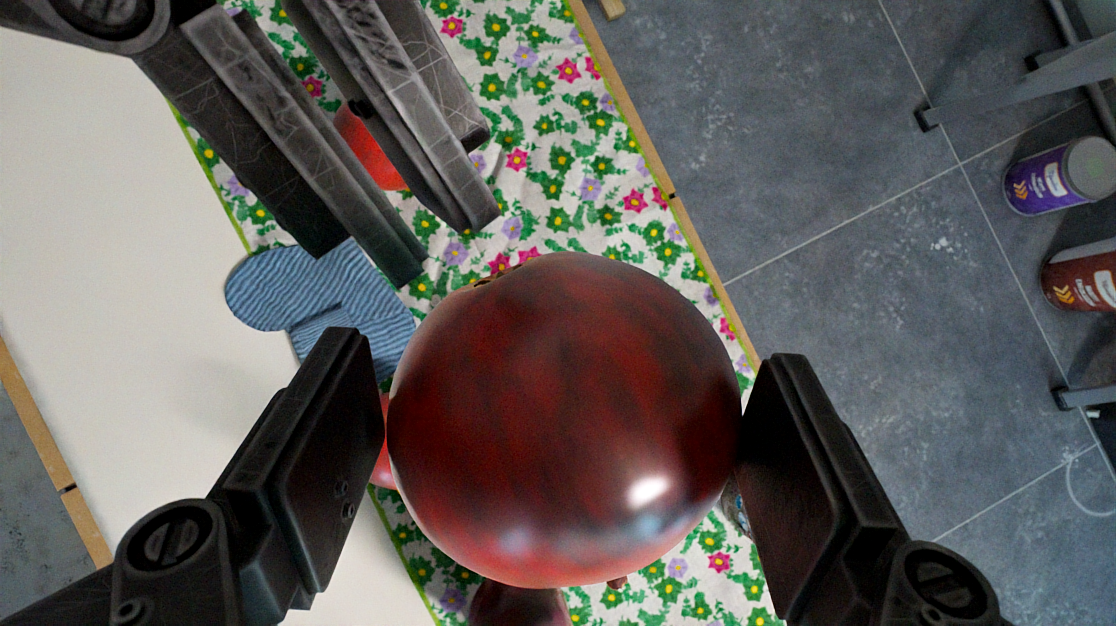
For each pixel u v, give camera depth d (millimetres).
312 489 85
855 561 77
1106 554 1385
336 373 94
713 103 1332
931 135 1384
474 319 100
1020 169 1354
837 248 1348
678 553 469
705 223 1317
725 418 100
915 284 1364
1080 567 1376
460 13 469
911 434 1347
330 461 91
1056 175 1260
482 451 91
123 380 433
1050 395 1387
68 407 428
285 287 442
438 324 106
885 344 1350
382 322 449
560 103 475
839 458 82
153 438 433
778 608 92
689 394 94
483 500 93
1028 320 1390
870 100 1372
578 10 481
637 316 97
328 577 94
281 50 454
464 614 450
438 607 448
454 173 77
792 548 89
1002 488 1364
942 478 1350
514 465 89
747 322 1318
